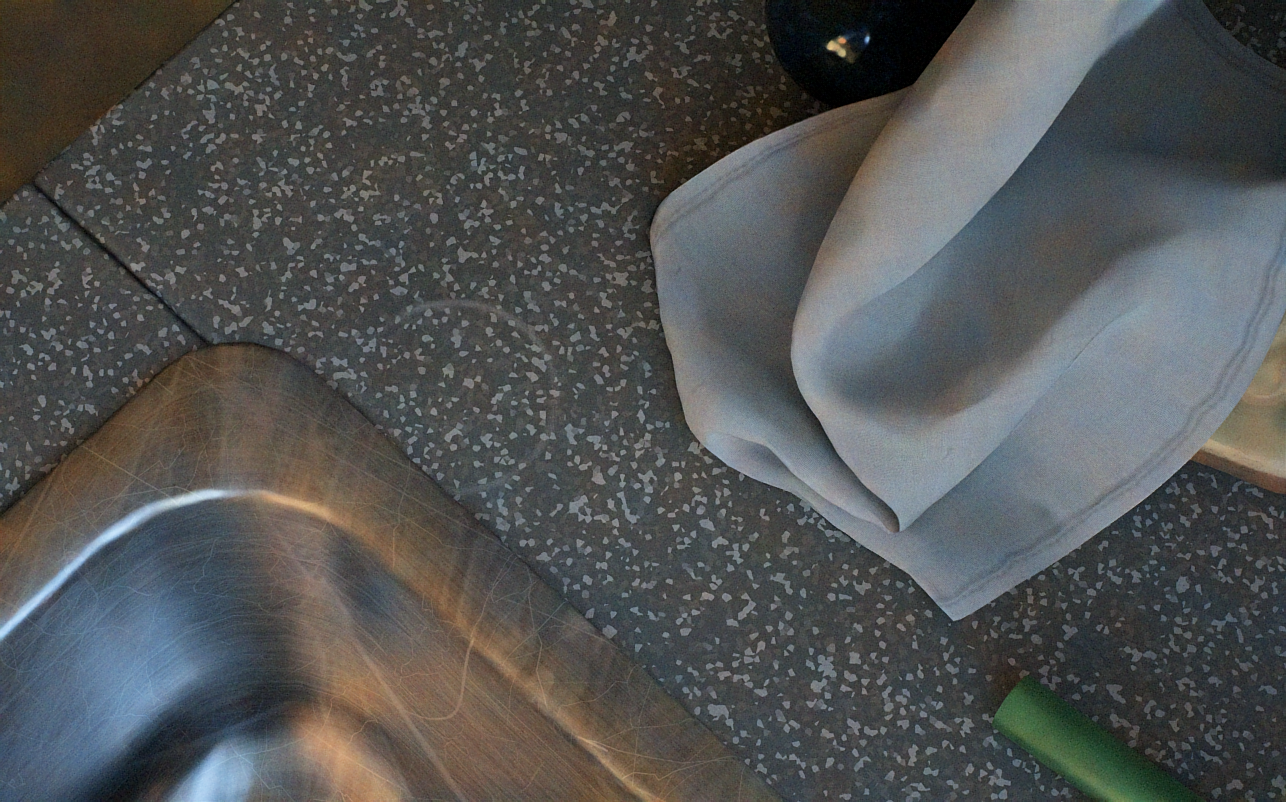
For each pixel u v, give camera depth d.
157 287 0.821
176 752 0.952
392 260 0.827
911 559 0.792
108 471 0.796
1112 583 0.800
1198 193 0.779
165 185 0.832
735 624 0.791
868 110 0.820
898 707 0.784
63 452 0.801
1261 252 0.778
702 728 0.777
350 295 0.822
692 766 0.772
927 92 0.732
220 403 0.805
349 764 0.968
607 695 0.779
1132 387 0.785
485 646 0.784
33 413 0.805
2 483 0.797
